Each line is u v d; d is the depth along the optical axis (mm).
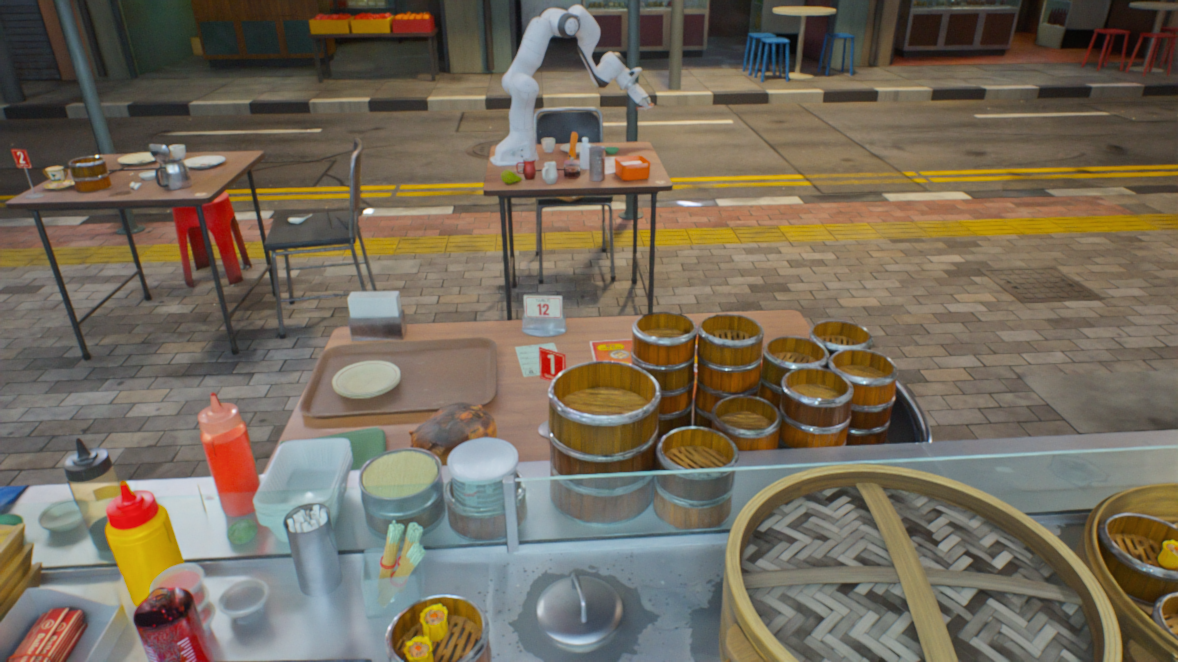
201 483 1362
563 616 1073
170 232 4961
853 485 1152
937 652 860
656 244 4722
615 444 1189
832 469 1147
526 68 3464
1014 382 3276
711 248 4662
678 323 1606
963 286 4155
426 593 1134
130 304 4003
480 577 1162
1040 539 1024
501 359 1910
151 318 3856
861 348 1594
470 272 4356
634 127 4883
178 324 3800
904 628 897
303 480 1309
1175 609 1035
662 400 1561
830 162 6325
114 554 1061
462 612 1057
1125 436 1473
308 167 6270
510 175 3252
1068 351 3519
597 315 3866
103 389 3264
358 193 3543
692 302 3992
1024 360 3444
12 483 2713
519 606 1112
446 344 1954
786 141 6950
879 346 3569
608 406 1287
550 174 3257
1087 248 4633
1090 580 950
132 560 1054
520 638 1061
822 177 5949
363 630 1075
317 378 1809
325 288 4174
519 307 3951
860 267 4390
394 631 1007
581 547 1214
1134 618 989
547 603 1095
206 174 3438
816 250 4626
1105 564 1118
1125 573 1090
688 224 5040
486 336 2018
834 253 4587
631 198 5095
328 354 1907
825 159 6408
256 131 7405
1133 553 1140
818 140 6977
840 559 996
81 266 4459
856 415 1512
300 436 1625
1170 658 945
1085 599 946
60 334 3712
